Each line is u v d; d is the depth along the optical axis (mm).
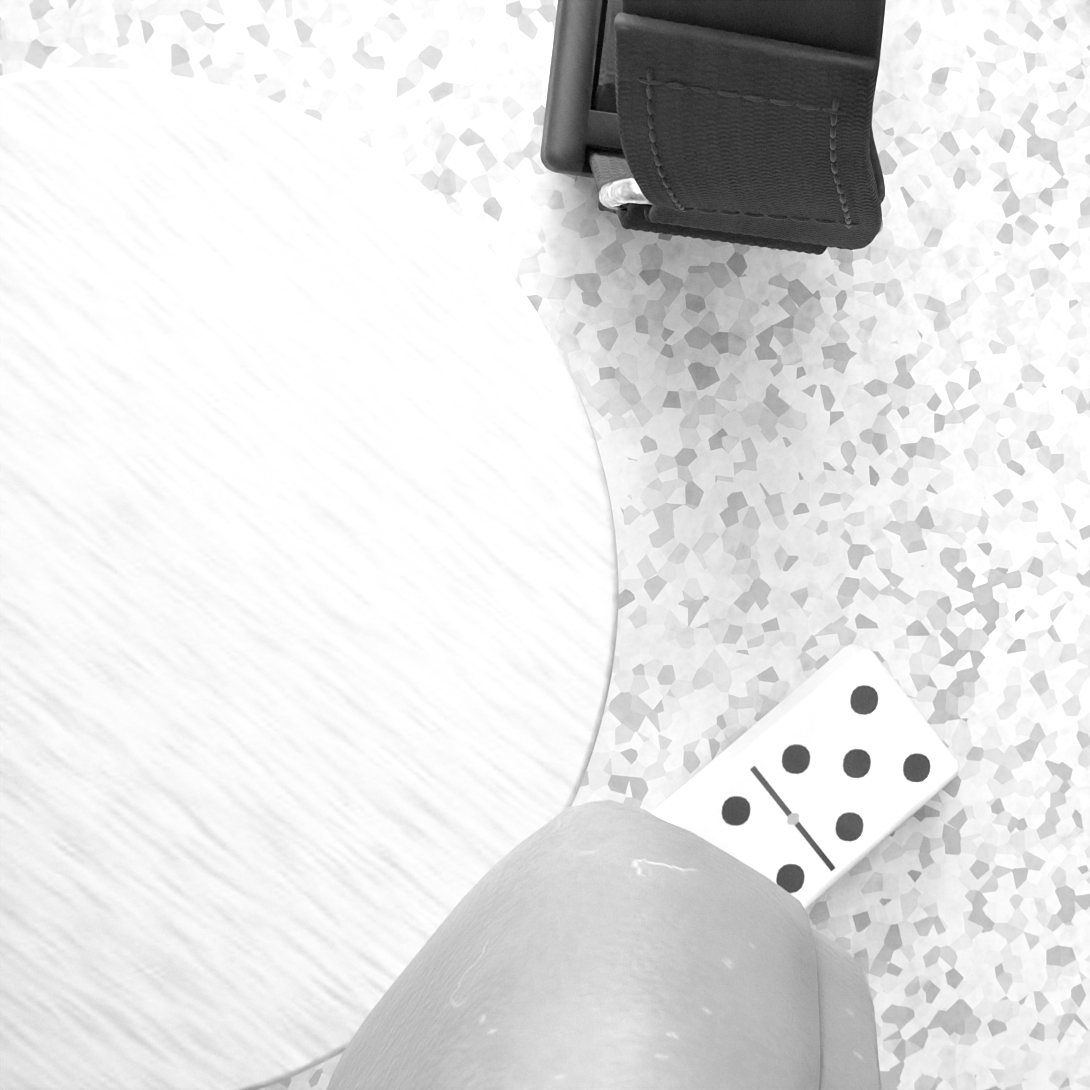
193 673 245
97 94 241
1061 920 343
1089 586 343
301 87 310
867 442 333
